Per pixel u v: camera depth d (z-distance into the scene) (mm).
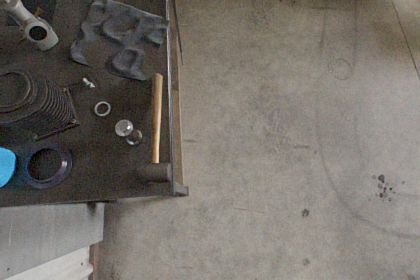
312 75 1736
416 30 1878
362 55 1798
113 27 708
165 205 1451
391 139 1616
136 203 1450
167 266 1359
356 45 1821
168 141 615
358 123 1641
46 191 572
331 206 1480
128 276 1339
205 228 1422
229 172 1520
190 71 1715
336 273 1375
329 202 1486
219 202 1466
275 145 1579
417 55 1813
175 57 1444
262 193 1489
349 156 1573
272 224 1440
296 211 1465
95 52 682
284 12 1888
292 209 1468
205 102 1650
